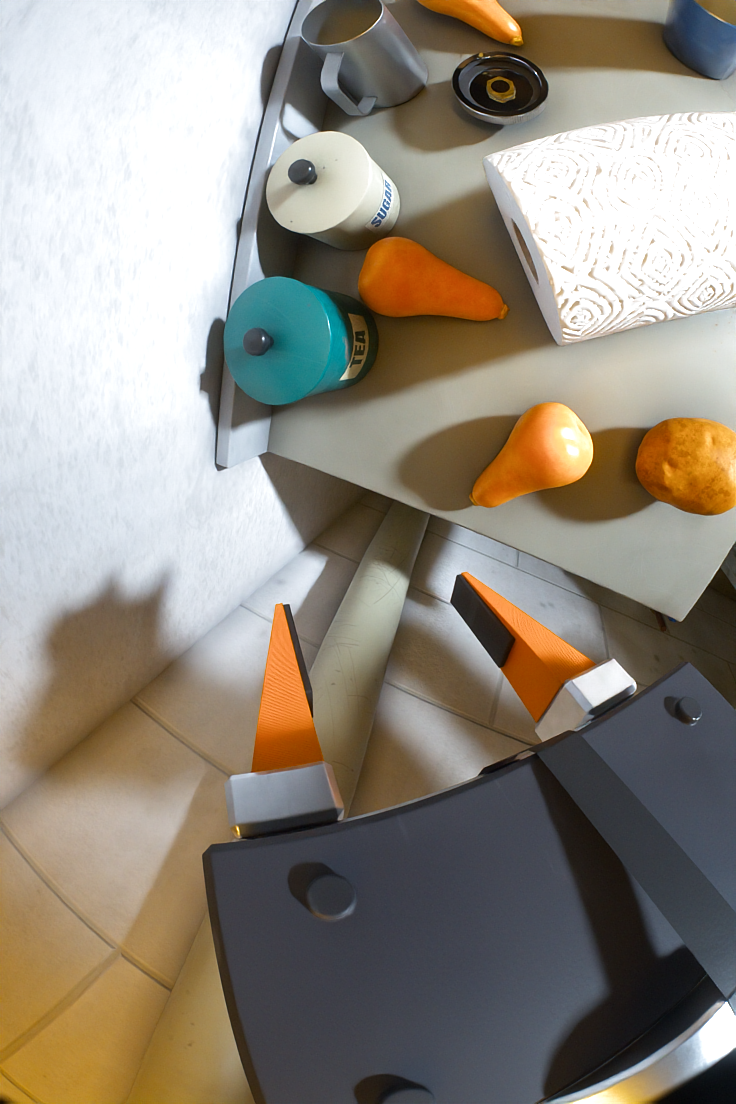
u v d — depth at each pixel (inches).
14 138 3.60
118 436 10.63
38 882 7.19
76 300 7.43
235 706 16.73
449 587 27.89
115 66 4.00
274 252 11.88
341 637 17.42
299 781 2.30
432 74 7.43
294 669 3.41
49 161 4.67
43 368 7.49
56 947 5.30
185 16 3.90
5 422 7.09
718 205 3.26
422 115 8.52
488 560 32.15
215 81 6.36
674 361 8.53
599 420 10.58
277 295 9.80
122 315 8.89
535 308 10.20
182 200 8.43
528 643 3.59
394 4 5.81
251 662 19.20
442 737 16.93
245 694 17.43
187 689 16.91
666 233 4.29
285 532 24.77
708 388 8.18
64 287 6.95
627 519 11.20
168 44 4.40
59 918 6.35
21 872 7.19
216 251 10.62
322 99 9.09
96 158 5.57
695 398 8.56
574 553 12.64
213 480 15.97
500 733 17.35
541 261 6.03
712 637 26.58
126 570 13.03
